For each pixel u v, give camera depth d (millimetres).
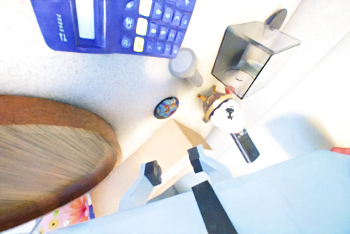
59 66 103
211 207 61
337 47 225
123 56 127
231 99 242
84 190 228
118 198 279
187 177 1032
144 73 156
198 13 137
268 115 367
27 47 84
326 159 62
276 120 354
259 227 51
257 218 53
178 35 130
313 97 275
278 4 199
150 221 67
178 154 251
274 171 67
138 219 69
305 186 57
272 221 51
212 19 152
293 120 320
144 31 109
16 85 95
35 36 83
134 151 294
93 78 125
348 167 56
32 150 132
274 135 372
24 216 187
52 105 112
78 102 134
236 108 231
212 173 87
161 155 265
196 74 177
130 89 161
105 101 153
